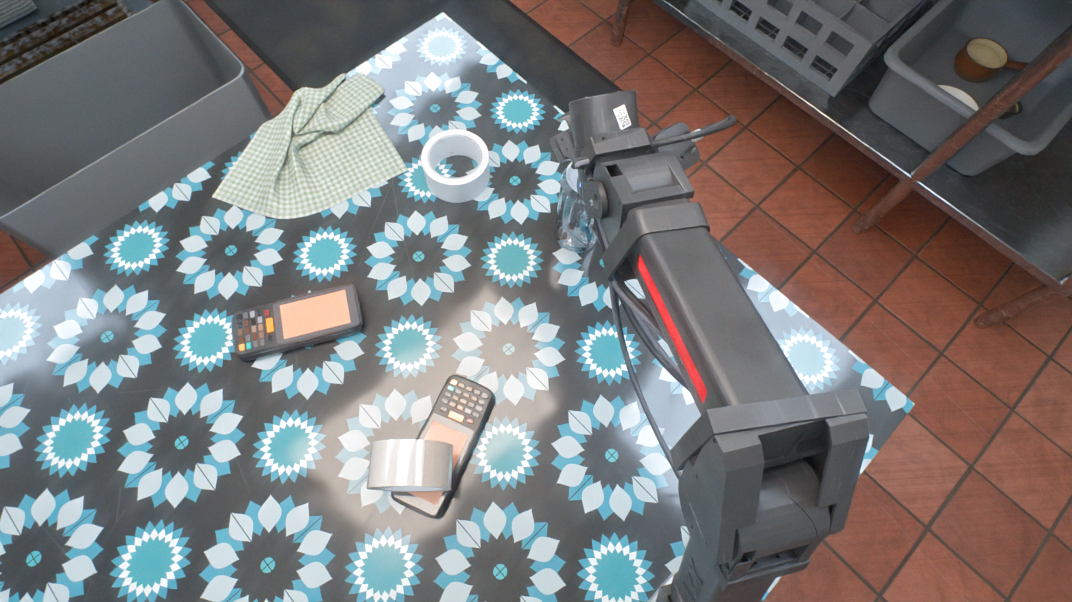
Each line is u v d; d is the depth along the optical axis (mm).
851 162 1785
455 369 772
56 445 723
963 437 1455
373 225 857
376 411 748
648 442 739
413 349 782
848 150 1803
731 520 329
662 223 419
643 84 1894
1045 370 1529
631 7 2034
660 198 435
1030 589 1318
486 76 976
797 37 1495
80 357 768
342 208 868
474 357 779
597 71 1908
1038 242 1361
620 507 707
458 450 706
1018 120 1501
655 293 412
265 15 1973
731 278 387
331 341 784
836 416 315
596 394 762
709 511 343
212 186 879
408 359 776
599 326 801
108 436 729
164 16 1176
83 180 1003
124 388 753
